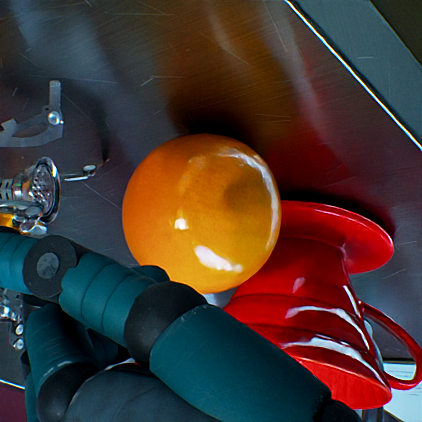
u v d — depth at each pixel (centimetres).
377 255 41.3
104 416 14.8
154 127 35.4
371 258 41.8
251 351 14.9
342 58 27.6
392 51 30.8
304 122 32.1
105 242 52.7
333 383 42.5
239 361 14.6
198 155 31.3
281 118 32.2
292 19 26.0
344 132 32.2
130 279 17.1
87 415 15.0
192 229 30.3
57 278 17.6
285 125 32.7
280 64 28.6
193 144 32.0
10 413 64.8
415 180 34.8
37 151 40.8
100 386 15.3
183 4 26.5
